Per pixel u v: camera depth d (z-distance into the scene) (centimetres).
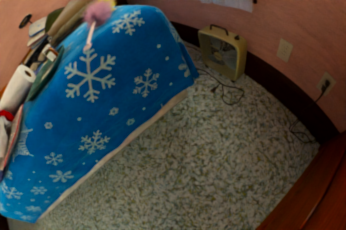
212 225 53.8
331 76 24.0
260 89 73.8
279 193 48.0
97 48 27.3
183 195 64.8
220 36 59.5
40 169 36.0
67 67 27.0
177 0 75.3
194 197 63.1
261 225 40.8
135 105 45.8
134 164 81.6
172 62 41.8
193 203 61.7
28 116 27.0
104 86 34.3
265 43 50.0
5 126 23.6
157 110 53.4
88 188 84.2
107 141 48.9
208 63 90.0
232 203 55.5
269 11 33.6
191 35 99.0
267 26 41.1
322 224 10.4
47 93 26.9
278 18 32.5
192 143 75.4
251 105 71.9
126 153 85.7
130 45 30.3
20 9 55.5
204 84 88.4
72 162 45.5
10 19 52.2
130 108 45.6
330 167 22.4
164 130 83.7
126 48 30.3
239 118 71.8
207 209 58.7
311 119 46.5
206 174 66.0
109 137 48.4
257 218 47.3
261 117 67.1
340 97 23.0
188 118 82.8
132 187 75.2
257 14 40.4
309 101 43.2
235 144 67.0
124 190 75.5
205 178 65.1
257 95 73.1
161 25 30.6
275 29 38.5
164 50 37.0
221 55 72.4
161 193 68.9
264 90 72.0
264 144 61.0
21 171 30.0
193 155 72.3
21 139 26.7
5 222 110.8
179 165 72.6
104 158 60.3
